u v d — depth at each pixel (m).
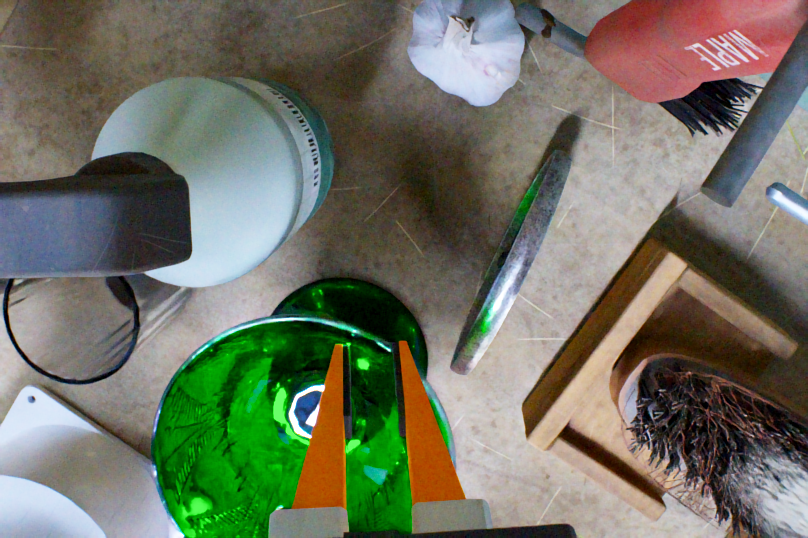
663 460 0.423
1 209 0.232
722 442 0.401
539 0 0.444
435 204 0.468
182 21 0.460
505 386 0.483
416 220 0.470
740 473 0.392
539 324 0.475
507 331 0.477
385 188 0.468
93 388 0.503
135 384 0.500
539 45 0.448
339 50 0.457
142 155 0.282
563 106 0.453
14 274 0.236
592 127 0.454
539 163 0.459
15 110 0.476
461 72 0.413
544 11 0.317
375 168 0.467
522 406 0.481
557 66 0.449
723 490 0.392
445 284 0.475
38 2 0.464
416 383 0.252
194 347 0.493
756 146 0.159
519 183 0.462
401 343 0.269
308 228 0.475
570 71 0.449
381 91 0.459
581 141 0.455
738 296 0.464
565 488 0.491
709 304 0.422
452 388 0.486
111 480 0.470
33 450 0.466
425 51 0.415
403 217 0.470
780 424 0.386
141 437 0.506
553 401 0.438
